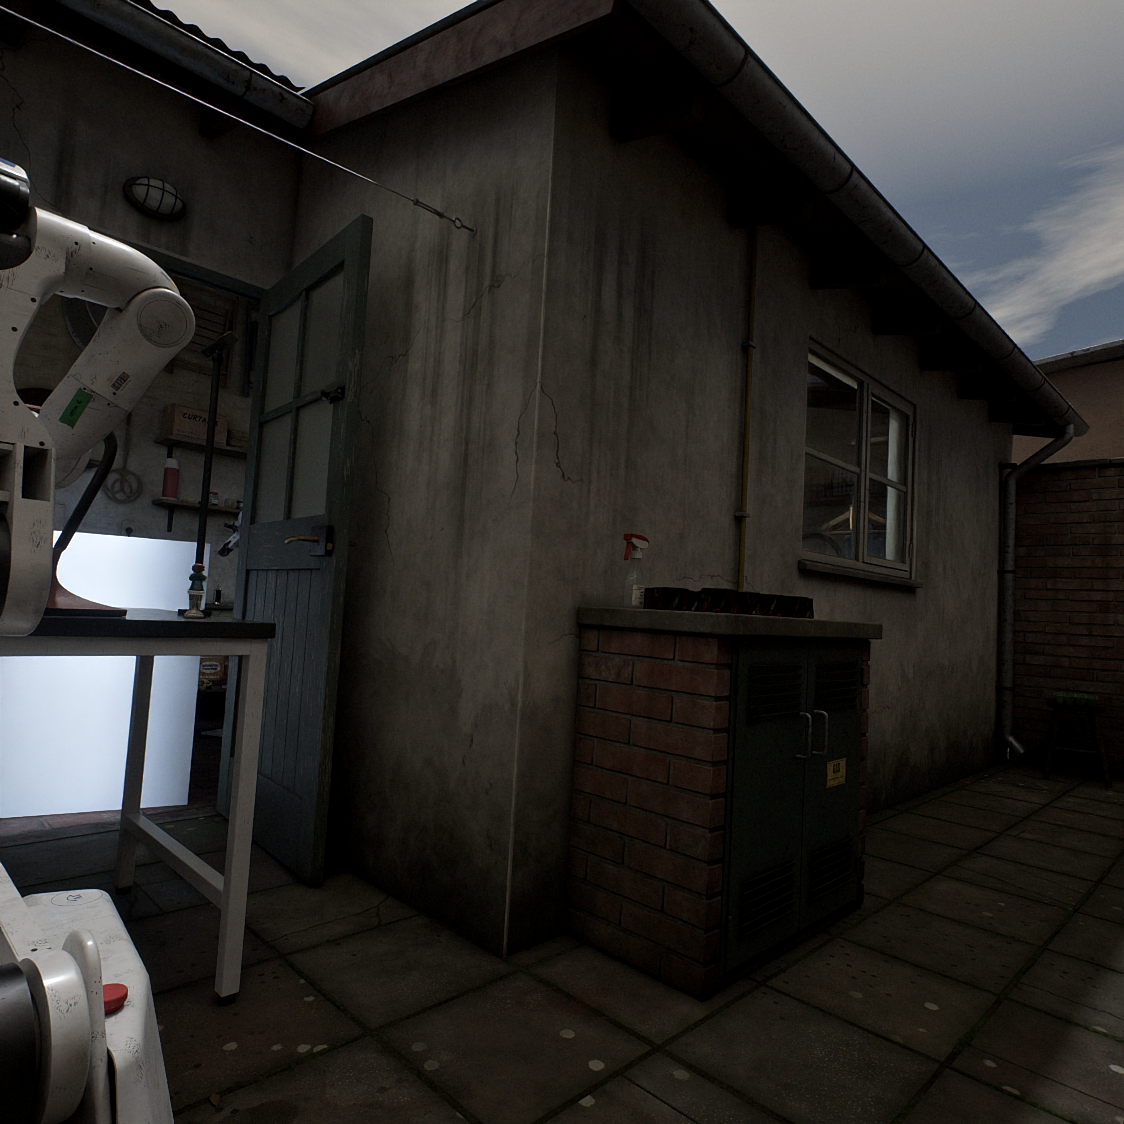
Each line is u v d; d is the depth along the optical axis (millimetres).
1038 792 3994
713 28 1713
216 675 4798
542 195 1935
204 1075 1289
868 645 2265
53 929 995
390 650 2255
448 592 2072
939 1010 1649
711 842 1648
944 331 3588
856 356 3258
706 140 2282
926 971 1834
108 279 1034
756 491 2641
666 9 1635
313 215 2919
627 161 2140
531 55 2021
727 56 1776
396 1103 1245
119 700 2782
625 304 2128
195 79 2647
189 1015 1467
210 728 4469
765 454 2688
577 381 1982
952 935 2057
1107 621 4612
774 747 1837
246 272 2895
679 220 2320
